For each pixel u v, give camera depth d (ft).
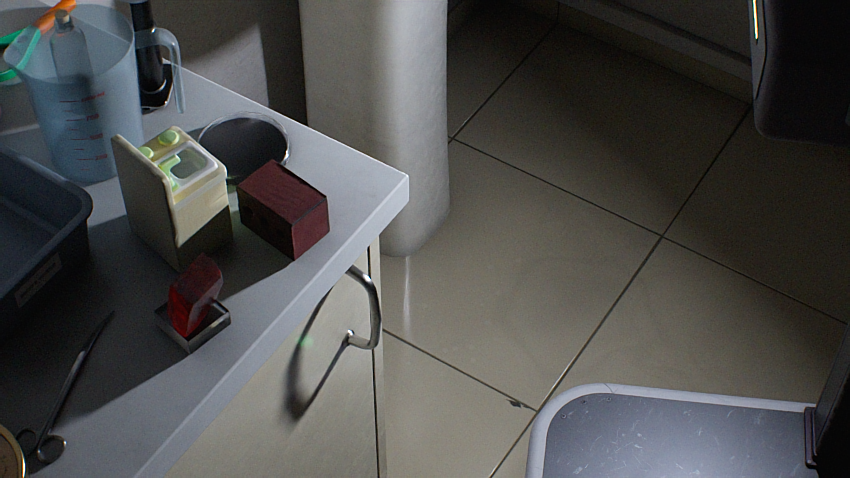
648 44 9.131
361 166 4.548
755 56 3.191
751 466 6.154
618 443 6.243
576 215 8.294
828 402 5.985
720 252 8.106
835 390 5.871
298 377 4.771
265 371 4.515
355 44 6.985
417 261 8.047
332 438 5.303
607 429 6.294
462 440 7.227
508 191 8.422
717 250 8.116
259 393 4.547
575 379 7.492
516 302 7.848
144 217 4.189
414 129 7.413
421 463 7.130
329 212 4.411
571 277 7.972
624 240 8.163
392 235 7.938
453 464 7.127
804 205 8.364
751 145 8.709
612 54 9.279
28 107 4.737
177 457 3.920
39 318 4.114
